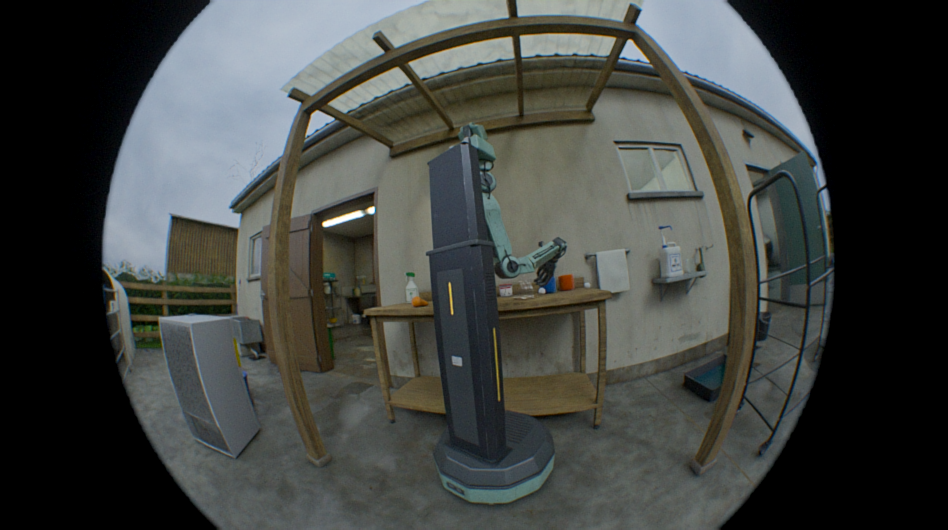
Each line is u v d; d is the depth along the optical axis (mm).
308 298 2301
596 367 1543
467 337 741
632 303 1512
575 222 1685
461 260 768
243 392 807
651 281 1477
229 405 609
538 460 657
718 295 1232
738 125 1036
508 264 978
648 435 732
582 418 1152
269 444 716
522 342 1720
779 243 890
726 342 1130
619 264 1497
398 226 2078
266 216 2851
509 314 1205
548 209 1747
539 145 1799
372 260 7005
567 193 1715
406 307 1399
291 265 2344
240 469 356
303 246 2366
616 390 1369
